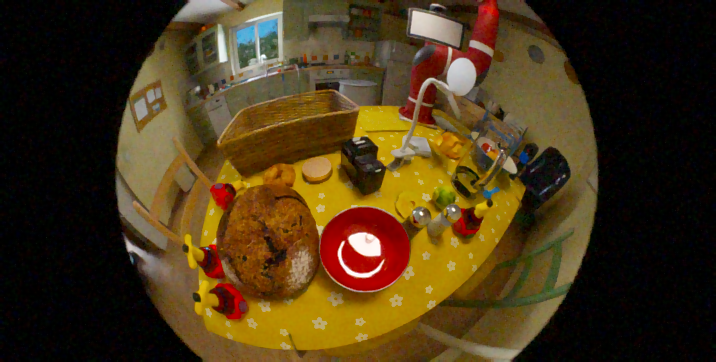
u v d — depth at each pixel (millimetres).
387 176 350
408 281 181
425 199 305
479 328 240
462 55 281
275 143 295
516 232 847
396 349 353
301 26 1121
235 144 233
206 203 924
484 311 369
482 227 245
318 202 285
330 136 358
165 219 449
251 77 1580
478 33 173
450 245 223
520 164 325
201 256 102
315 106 504
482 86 1302
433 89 490
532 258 163
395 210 282
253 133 242
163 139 485
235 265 108
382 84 2095
